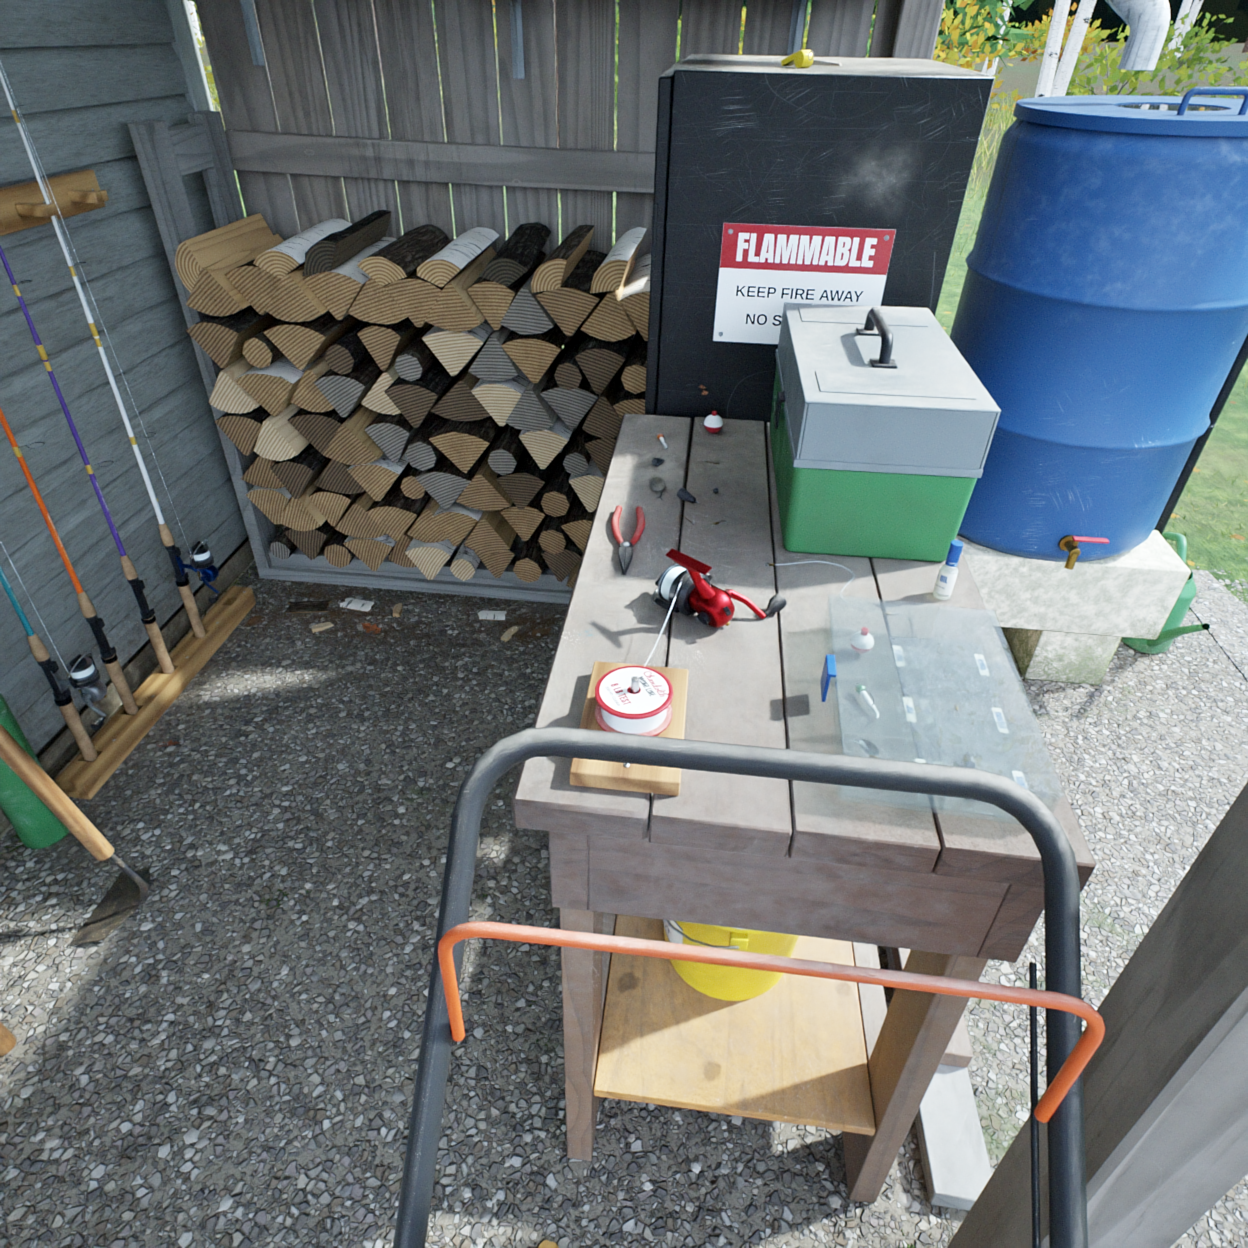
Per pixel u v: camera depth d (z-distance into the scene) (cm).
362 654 225.4
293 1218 121.6
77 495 184.9
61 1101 133.9
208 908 161.6
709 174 124.9
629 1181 125.9
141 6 194.7
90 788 182.4
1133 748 203.3
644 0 195.9
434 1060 57.7
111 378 181.6
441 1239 119.8
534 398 204.9
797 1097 115.1
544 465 218.4
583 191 220.2
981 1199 87.7
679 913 83.4
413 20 203.4
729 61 140.0
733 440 137.8
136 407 201.2
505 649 228.0
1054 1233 54.2
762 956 49.6
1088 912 165.7
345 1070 137.8
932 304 131.9
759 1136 131.2
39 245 171.5
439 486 220.8
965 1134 129.0
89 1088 135.4
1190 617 248.8
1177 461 184.1
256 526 243.1
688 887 80.9
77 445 174.5
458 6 200.7
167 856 171.2
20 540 170.8
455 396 210.6
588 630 94.2
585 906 84.5
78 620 189.0
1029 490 186.4
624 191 215.7
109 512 184.3
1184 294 158.6
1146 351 164.8
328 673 218.7
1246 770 198.5
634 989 126.8
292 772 190.3
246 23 202.8
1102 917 164.9
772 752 60.3
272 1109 133.0
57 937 156.5
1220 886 54.0
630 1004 124.9
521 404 206.2
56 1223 121.2
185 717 204.2
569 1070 112.6
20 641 173.0
